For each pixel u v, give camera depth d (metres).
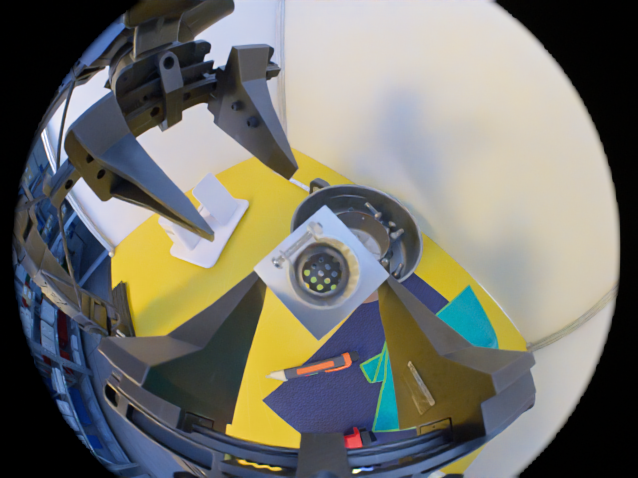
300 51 0.345
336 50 0.287
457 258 0.405
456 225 0.365
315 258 0.104
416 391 0.050
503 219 0.253
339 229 0.084
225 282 0.368
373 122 0.381
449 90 0.199
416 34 0.144
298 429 0.214
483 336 0.290
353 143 0.470
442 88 0.207
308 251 0.080
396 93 0.287
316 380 0.269
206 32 0.185
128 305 0.302
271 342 0.307
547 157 0.102
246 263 0.395
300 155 0.653
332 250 0.081
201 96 0.077
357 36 0.224
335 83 0.370
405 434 0.195
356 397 0.250
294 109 0.542
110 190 0.055
